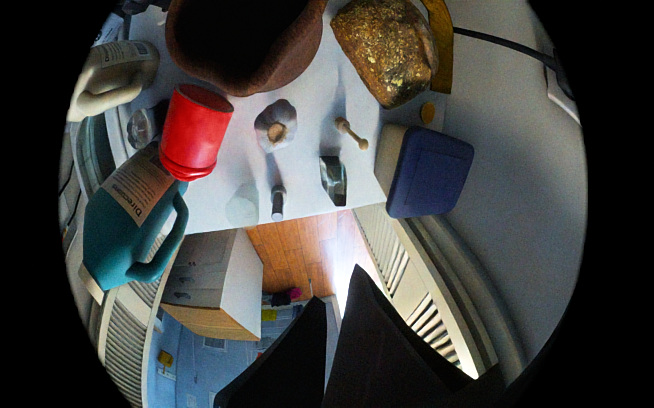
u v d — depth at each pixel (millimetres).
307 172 298
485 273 266
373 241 814
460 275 327
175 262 1020
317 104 244
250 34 163
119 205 88
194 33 64
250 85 70
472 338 192
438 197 245
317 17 60
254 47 175
